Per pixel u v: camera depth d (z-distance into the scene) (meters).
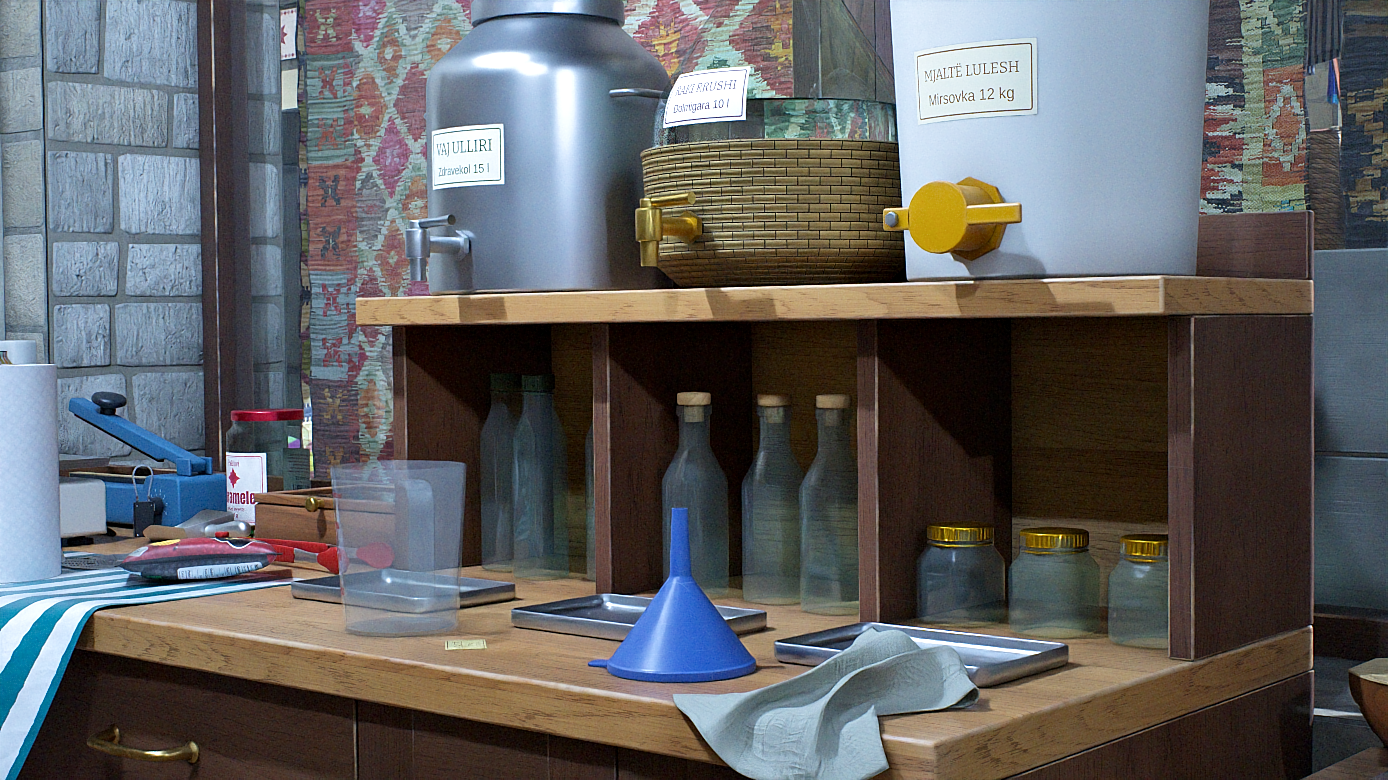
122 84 3.067
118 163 3.064
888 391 1.697
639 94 1.921
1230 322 1.539
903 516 1.717
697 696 1.366
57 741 1.936
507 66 1.923
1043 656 1.456
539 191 1.922
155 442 2.606
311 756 1.671
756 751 1.298
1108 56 1.517
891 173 1.756
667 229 1.710
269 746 1.709
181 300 3.158
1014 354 1.851
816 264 1.736
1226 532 1.539
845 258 1.739
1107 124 1.521
